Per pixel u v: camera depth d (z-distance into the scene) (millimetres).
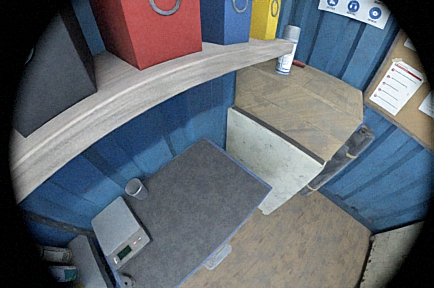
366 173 895
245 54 146
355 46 551
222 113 843
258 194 559
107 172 431
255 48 152
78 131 67
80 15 152
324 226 1183
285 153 658
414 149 531
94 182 391
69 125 60
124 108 86
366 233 1054
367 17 402
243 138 839
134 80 89
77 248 363
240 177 609
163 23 88
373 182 874
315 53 753
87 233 419
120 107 83
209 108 672
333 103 409
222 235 456
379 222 942
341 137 446
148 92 94
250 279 925
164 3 77
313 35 707
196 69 114
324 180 1108
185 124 644
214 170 630
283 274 933
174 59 116
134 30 77
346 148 493
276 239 1148
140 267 359
